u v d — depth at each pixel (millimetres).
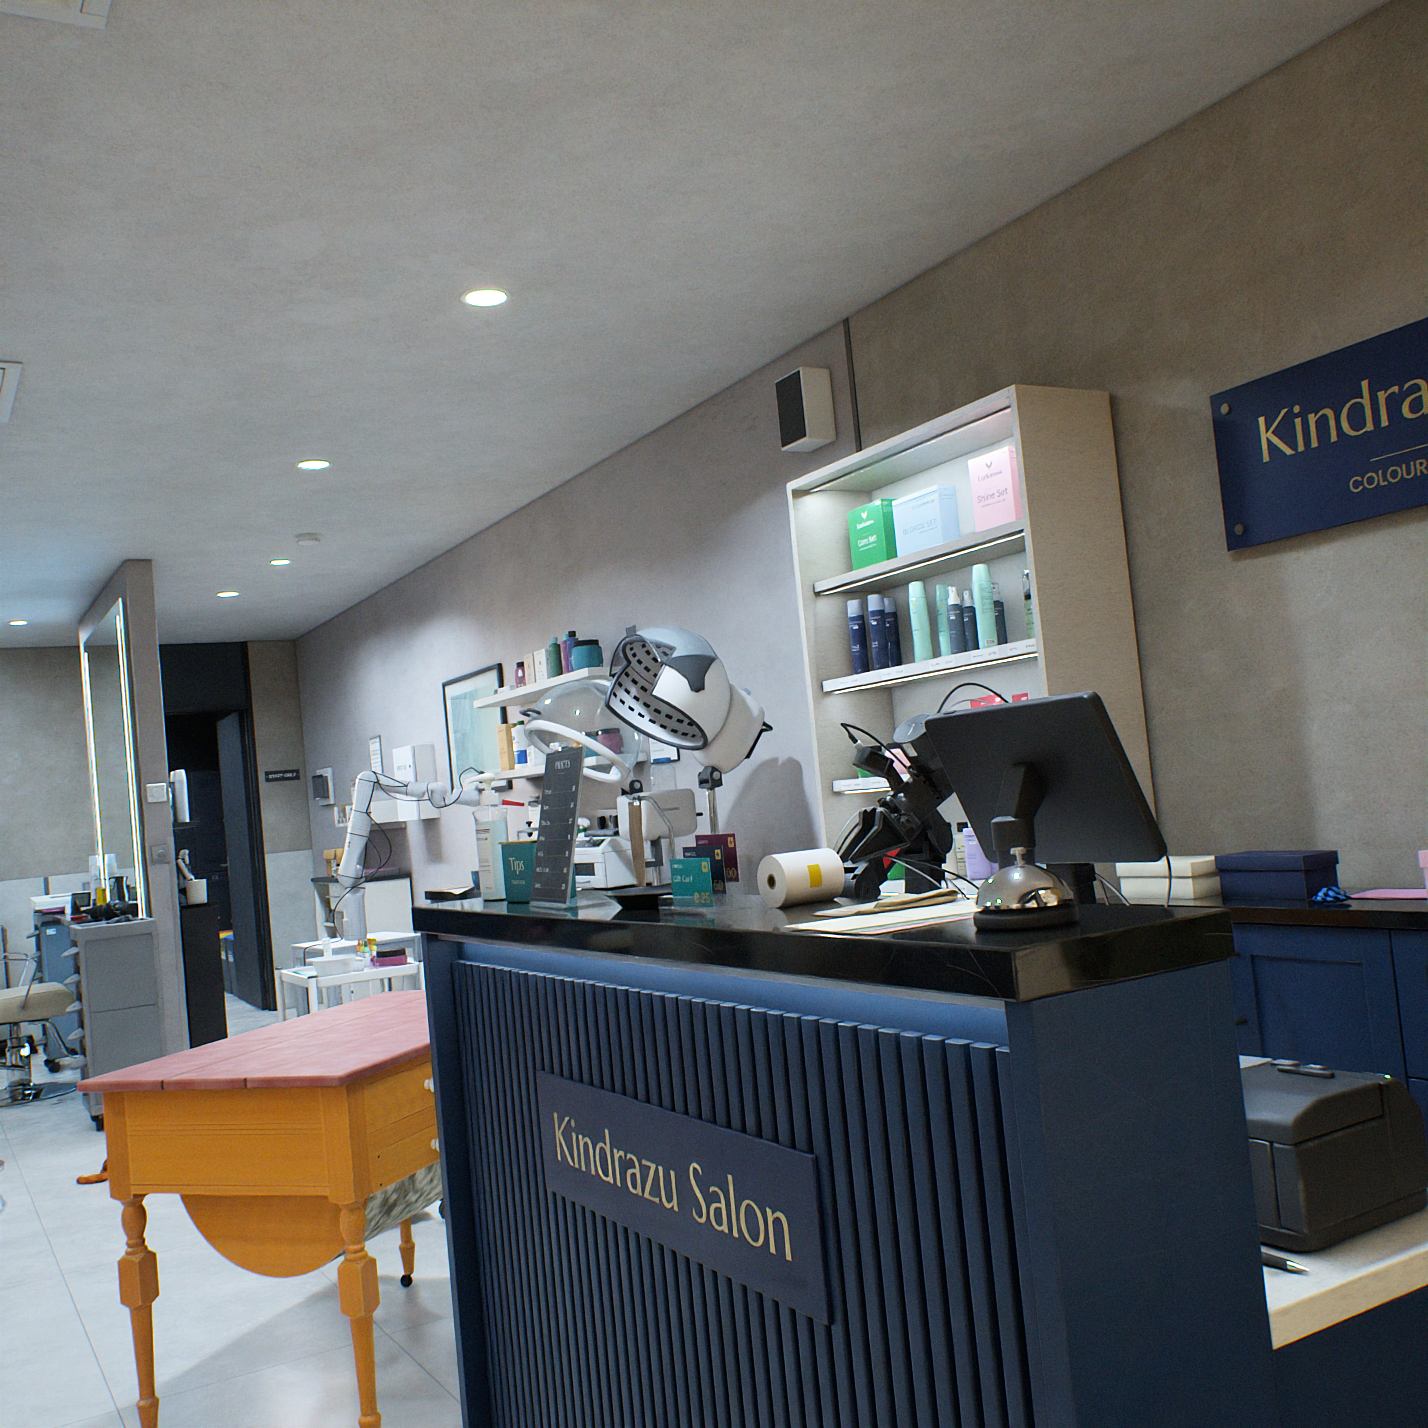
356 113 2732
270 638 9922
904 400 4011
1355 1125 1284
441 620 7434
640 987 1687
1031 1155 1041
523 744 6243
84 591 7456
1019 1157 1103
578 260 3577
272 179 2974
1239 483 3002
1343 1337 1166
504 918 1891
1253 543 2980
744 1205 1463
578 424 5119
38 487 5269
